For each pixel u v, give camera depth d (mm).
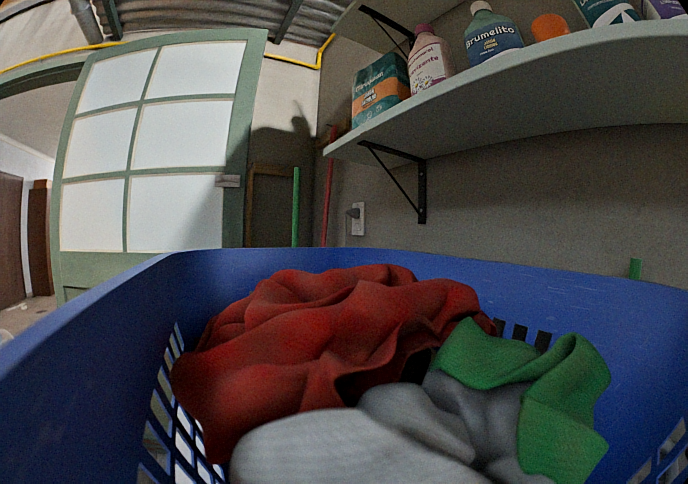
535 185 319
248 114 711
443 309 229
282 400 112
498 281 275
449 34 415
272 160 1056
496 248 396
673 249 101
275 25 853
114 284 105
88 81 471
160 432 90
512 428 114
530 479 66
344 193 903
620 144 167
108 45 491
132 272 144
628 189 169
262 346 171
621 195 181
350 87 847
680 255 88
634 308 111
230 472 70
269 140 1038
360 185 806
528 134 304
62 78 437
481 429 129
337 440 67
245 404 104
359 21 487
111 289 95
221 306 361
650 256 140
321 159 1090
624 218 180
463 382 147
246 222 988
